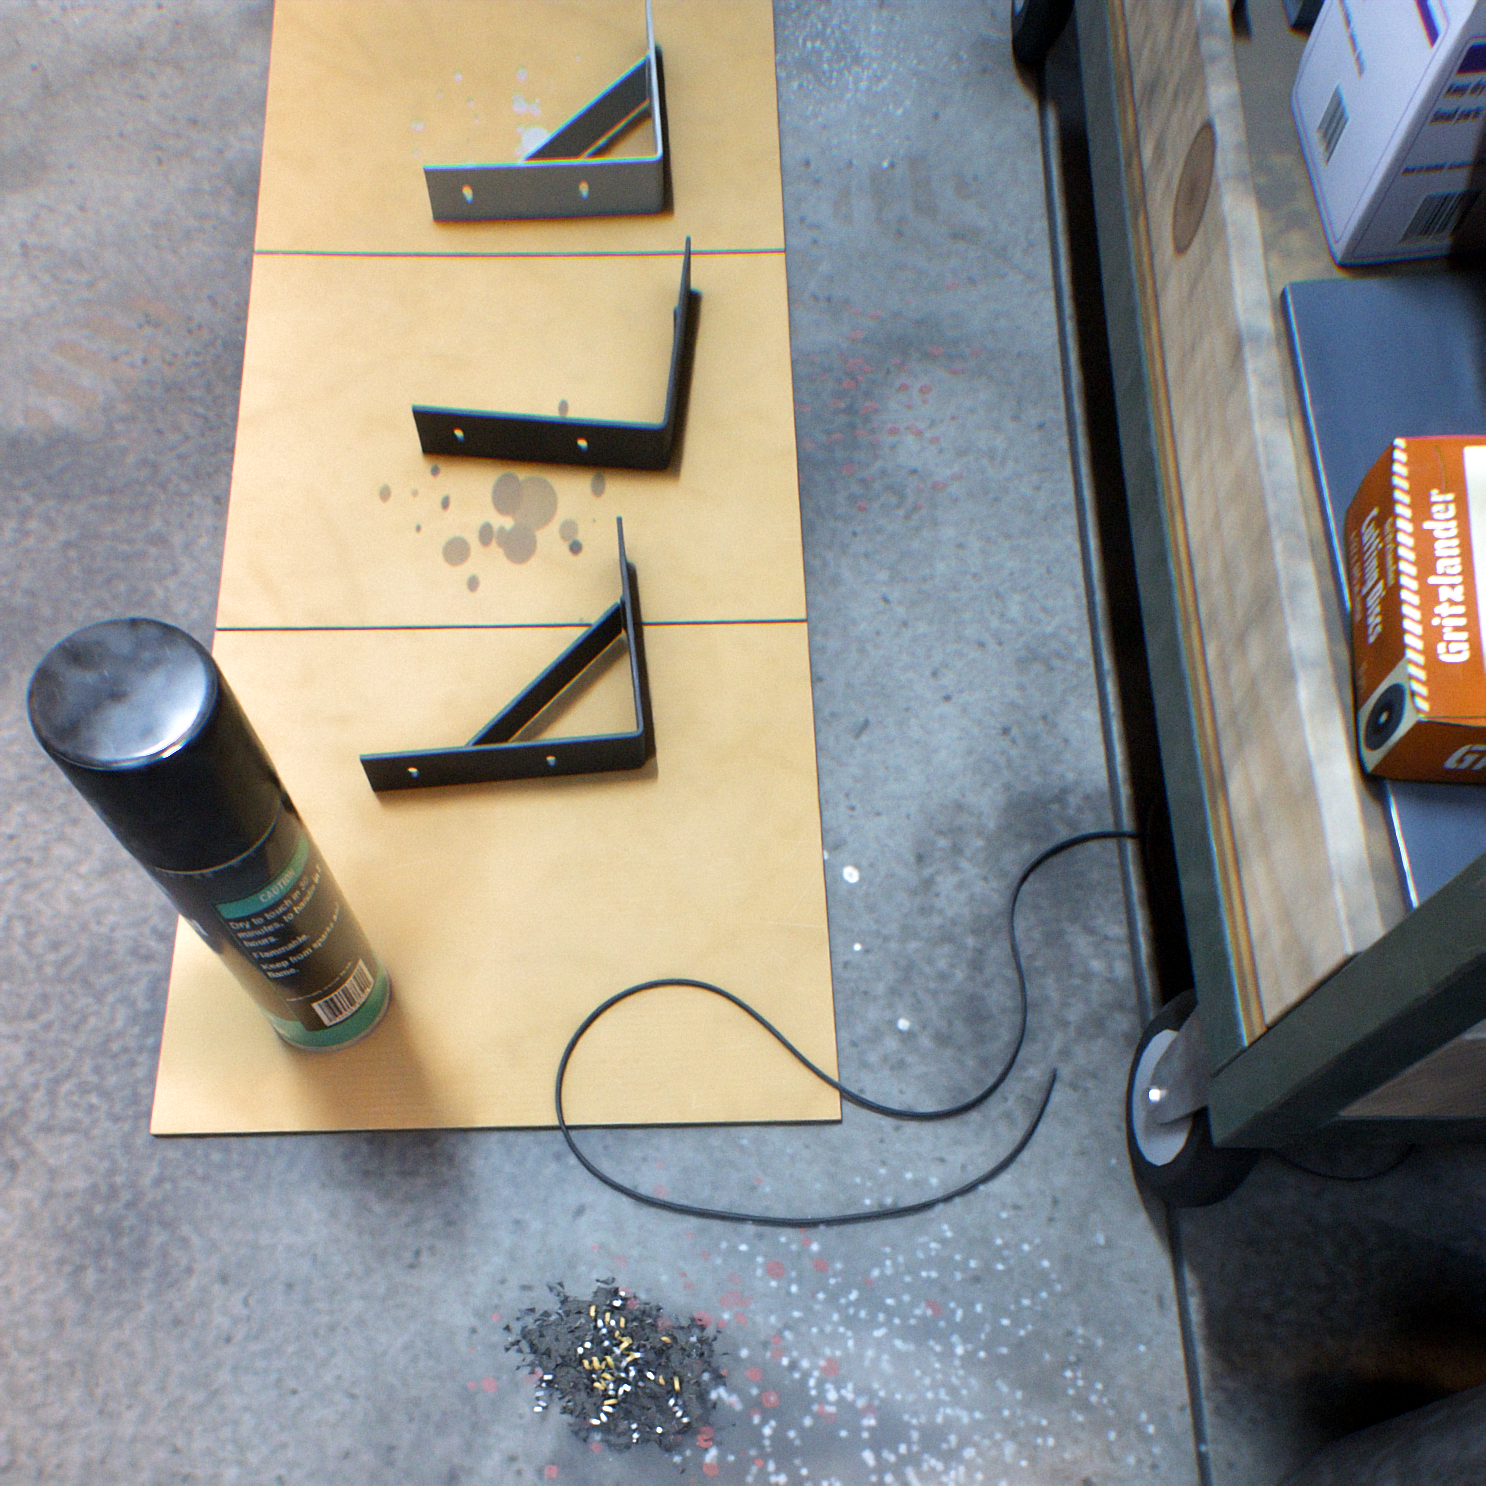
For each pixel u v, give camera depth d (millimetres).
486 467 628
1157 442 418
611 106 692
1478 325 410
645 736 573
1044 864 553
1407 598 342
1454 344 407
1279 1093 323
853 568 611
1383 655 348
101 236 684
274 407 641
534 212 683
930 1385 475
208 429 641
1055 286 682
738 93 717
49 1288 488
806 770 566
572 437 612
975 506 624
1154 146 430
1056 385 650
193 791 344
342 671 586
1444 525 350
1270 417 344
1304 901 311
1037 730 578
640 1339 475
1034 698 584
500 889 545
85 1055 522
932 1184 502
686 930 538
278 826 387
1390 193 404
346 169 697
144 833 356
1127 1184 502
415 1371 477
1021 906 546
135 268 677
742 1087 512
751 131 707
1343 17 419
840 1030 526
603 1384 463
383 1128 507
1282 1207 498
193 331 663
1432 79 377
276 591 602
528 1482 463
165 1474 464
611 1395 464
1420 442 361
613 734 542
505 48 729
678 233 682
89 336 661
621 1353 461
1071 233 686
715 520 616
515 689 582
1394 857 349
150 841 360
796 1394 474
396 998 527
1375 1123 340
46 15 739
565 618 596
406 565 607
